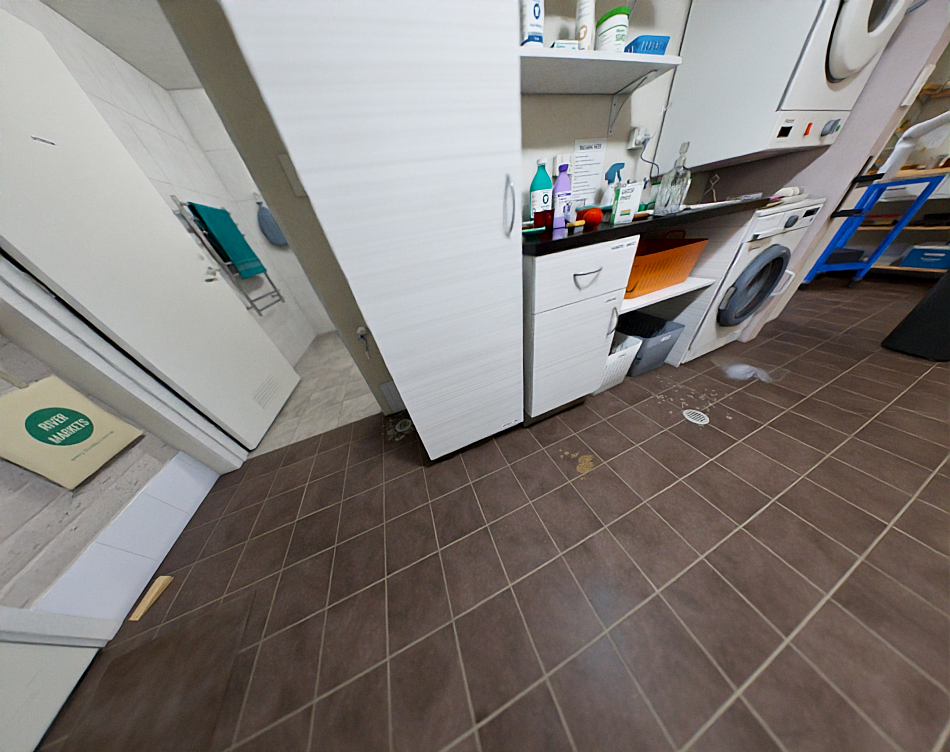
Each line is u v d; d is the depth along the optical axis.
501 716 0.490
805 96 0.800
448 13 0.368
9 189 0.686
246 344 1.525
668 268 1.012
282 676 0.582
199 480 1.104
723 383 1.235
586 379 1.052
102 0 1.097
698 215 0.773
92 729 0.536
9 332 0.679
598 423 1.135
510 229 0.587
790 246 1.157
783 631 0.525
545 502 0.859
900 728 0.402
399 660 0.581
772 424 0.983
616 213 0.738
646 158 1.192
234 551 0.869
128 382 0.884
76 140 0.902
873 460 0.798
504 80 0.438
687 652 0.524
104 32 1.243
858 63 0.767
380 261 0.522
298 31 0.324
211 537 0.929
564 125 0.973
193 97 1.808
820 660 0.482
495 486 0.941
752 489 0.787
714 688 0.478
